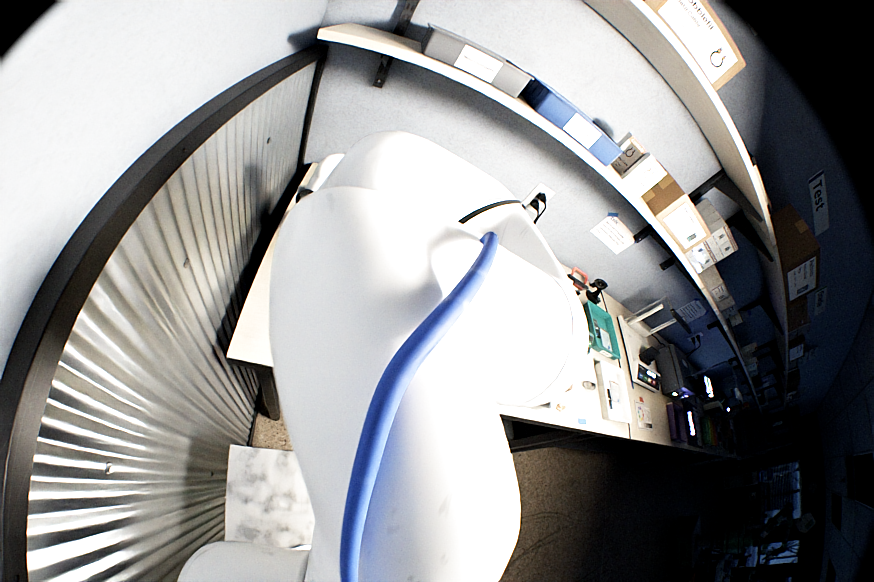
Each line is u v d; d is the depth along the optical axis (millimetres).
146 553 295
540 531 1651
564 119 365
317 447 67
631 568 1879
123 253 190
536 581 1531
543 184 737
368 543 70
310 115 582
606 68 318
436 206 160
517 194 799
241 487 430
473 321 99
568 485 1842
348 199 72
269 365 531
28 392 97
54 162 74
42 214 86
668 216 478
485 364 112
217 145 280
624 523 1978
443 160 150
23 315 97
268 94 332
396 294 59
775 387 1406
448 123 609
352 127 644
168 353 353
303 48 354
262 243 721
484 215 172
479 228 177
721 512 3381
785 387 971
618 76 323
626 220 754
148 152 168
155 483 347
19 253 78
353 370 58
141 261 224
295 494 457
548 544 1643
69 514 148
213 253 422
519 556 1548
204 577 105
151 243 233
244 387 960
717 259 526
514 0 233
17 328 94
